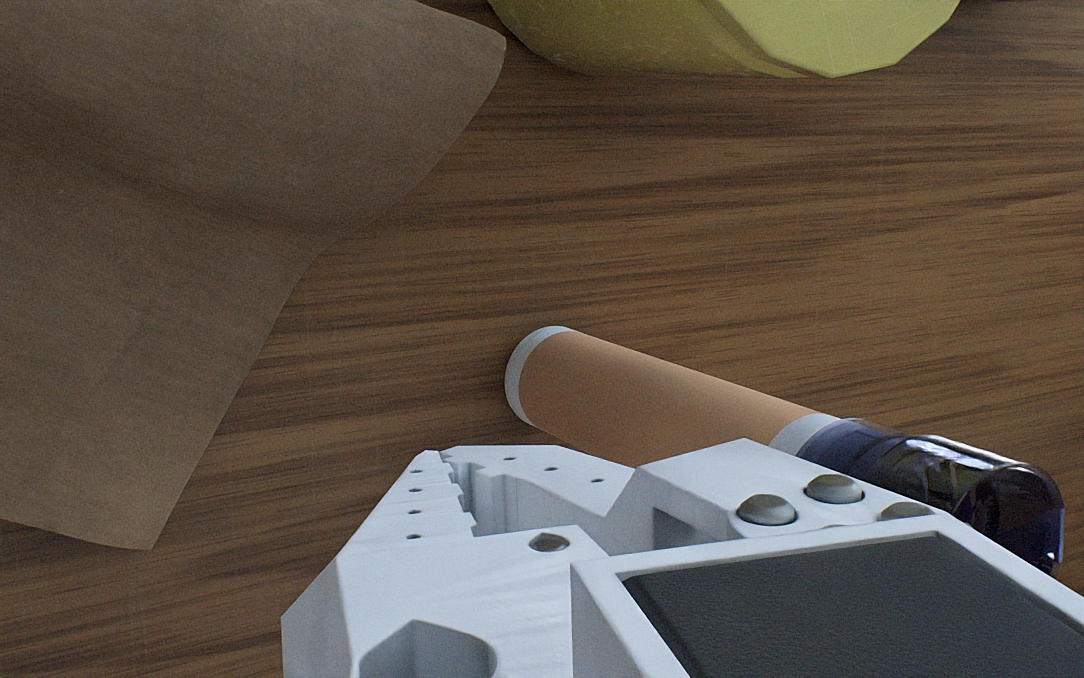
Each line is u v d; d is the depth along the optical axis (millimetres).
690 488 122
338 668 96
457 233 273
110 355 227
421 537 138
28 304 221
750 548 80
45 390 221
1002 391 398
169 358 233
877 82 337
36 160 219
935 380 378
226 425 252
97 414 226
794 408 215
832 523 112
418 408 277
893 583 74
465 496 172
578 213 291
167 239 236
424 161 206
